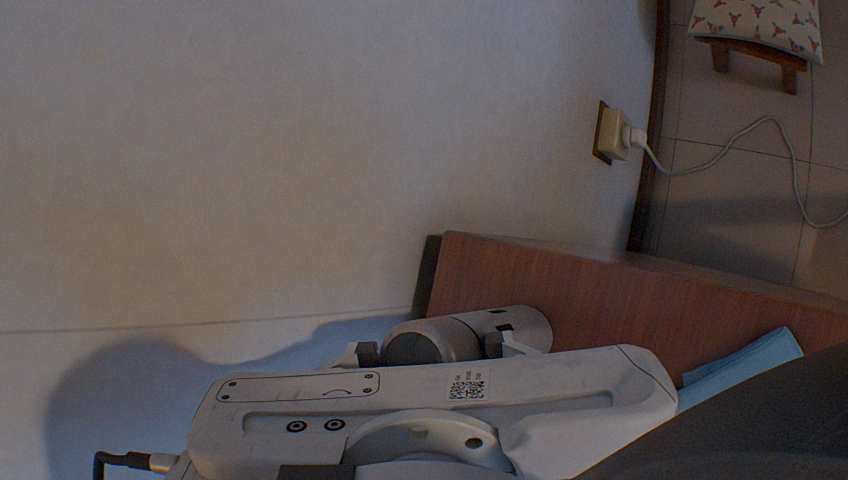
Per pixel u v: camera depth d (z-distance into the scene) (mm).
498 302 373
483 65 433
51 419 199
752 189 846
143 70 208
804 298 326
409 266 416
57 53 168
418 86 372
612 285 324
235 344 295
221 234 272
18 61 153
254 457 163
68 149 189
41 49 161
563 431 152
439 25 373
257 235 292
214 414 191
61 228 195
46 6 153
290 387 212
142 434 248
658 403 158
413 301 431
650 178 943
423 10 354
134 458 176
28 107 165
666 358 299
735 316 273
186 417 273
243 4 240
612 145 677
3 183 165
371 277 382
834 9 681
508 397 190
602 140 686
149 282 241
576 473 158
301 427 184
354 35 310
